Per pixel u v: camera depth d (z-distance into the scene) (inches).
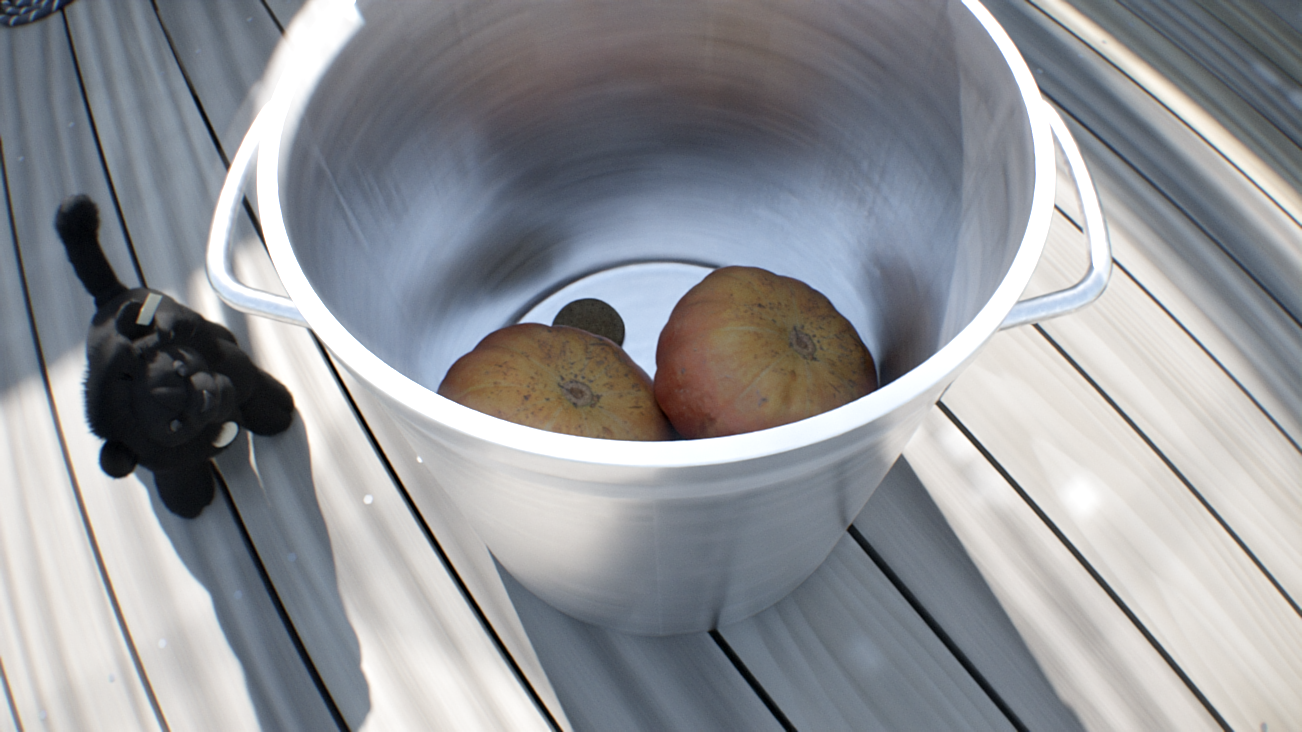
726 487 11.56
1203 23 39.90
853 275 24.84
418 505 26.23
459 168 21.51
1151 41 38.66
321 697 23.13
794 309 23.33
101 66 37.78
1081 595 24.69
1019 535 25.74
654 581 17.11
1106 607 24.46
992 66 14.79
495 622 24.43
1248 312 30.21
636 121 23.88
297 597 24.65
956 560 25.37
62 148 34.75
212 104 35.69
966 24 15.20
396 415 13.09
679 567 16.01
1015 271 11.77
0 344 29.17
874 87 19.17
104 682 22.85
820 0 18.41
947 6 15.52
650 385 23.57
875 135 20.22
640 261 30.34
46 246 31.69
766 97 22.10
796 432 10.50
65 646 23.33
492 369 21.37
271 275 30.74
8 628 23.46
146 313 21.13
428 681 23.52
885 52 18.09
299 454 27.07
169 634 23.80
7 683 22.80
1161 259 31.43
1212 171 34.08
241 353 24.80
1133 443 27.31
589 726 22.95
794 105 21.79
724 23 20.33
